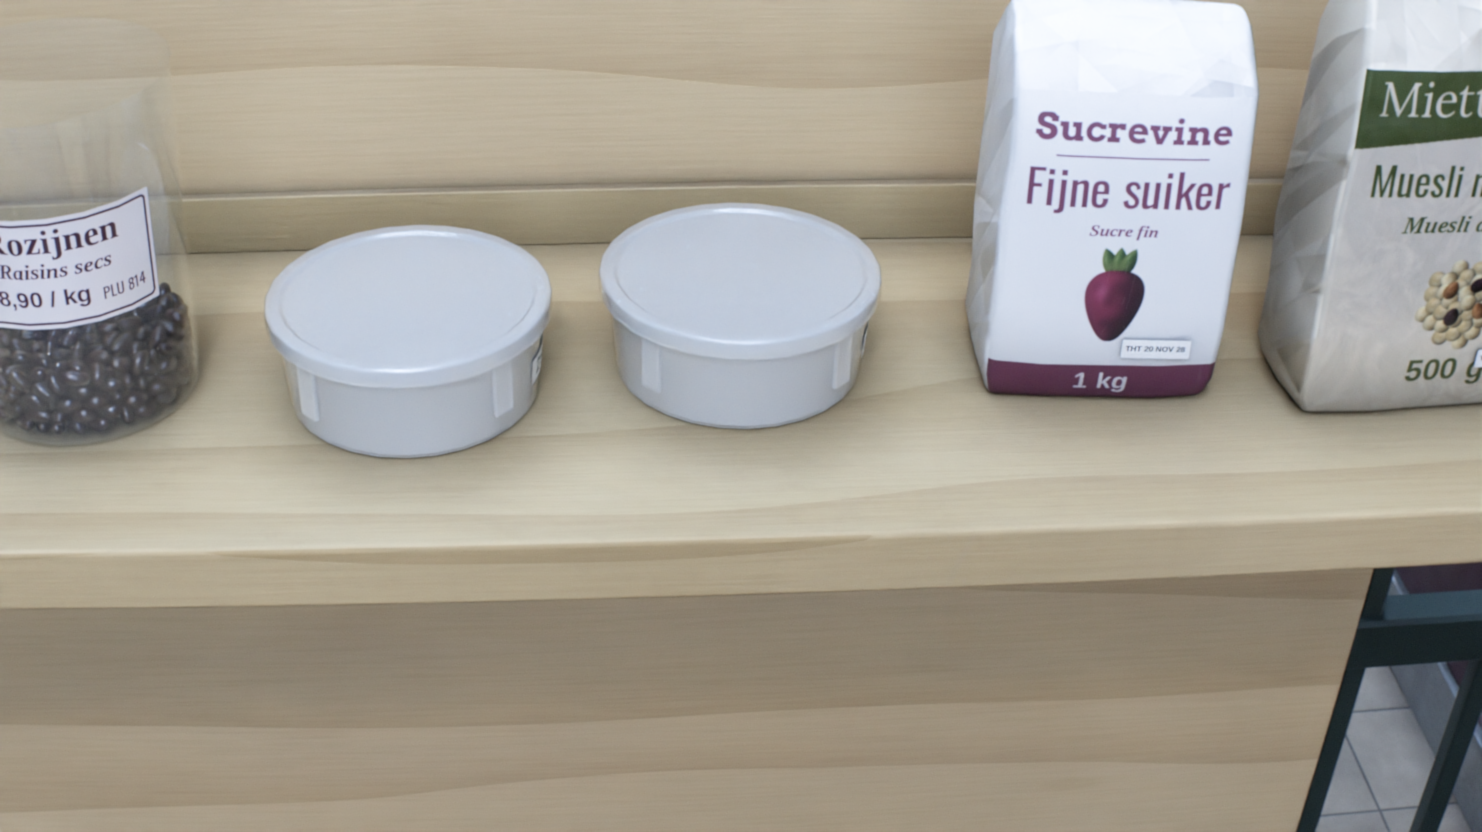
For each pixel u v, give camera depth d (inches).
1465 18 28.04
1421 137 28.72
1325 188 29.69
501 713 43.04
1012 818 46.18
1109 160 29.36
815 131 35.51
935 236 36.64
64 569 28.18
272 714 42.63
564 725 43.37
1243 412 31.77
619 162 35.59
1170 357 31.27
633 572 28.92
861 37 34.51
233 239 35.61
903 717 43.97
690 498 29.51
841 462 30.38
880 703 43.66
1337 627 43.49
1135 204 29.74
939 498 29.61
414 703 42.70
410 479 29.79
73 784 43.53
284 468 29.96
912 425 31.29
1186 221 29.89
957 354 33.15
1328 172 29.56
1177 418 31.59
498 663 42.19
